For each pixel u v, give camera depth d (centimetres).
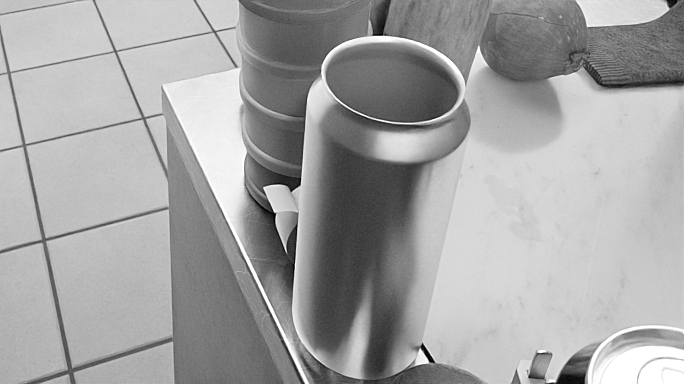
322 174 31.8
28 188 172.5
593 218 46.0
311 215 33.8
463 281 42.3
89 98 198.5
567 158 50.1
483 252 43.9
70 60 212.5
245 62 42.6
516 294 41.6
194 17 229.6
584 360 23.3
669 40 59.3
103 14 231.8
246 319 45.9
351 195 31.0
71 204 168.2
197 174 51.3
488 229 45.3
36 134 187.4
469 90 56.0
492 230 45.2
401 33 44.5
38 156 180.9
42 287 150.5
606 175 48.8
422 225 31.4
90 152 181.8
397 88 35.3
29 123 190.8
